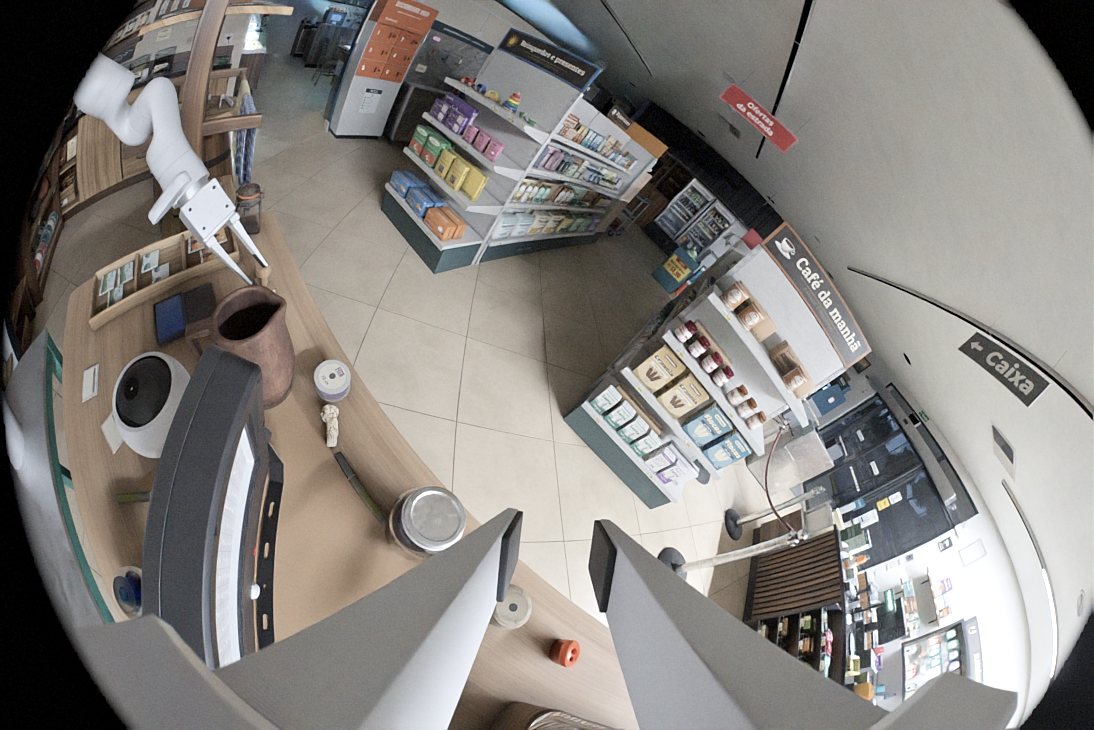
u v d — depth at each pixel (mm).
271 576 217
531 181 2018
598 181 2755
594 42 3316
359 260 1600
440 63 2190
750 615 1748
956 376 1450
